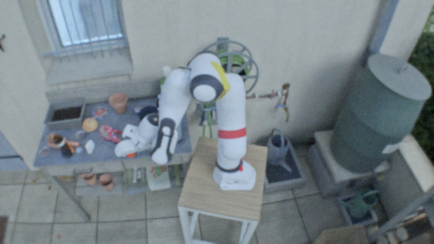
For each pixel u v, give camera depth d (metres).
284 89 1.913
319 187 2.123
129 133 1.147
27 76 1.471
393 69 1.369
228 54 1.389
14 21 1.188
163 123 0.962
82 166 1.356
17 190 2.031
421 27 1.612
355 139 1.619
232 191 1.294
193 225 1.786
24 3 1.189
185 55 1.589
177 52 1.564
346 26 1.566
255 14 1.444
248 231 1.314
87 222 1.892
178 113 0.963
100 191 1.838
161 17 1.378
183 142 1.418
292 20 1.499
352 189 2.114
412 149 1.734
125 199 2.058
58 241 1.750
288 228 1.896
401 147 1.752
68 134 1.441
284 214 1.981
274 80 1.845
